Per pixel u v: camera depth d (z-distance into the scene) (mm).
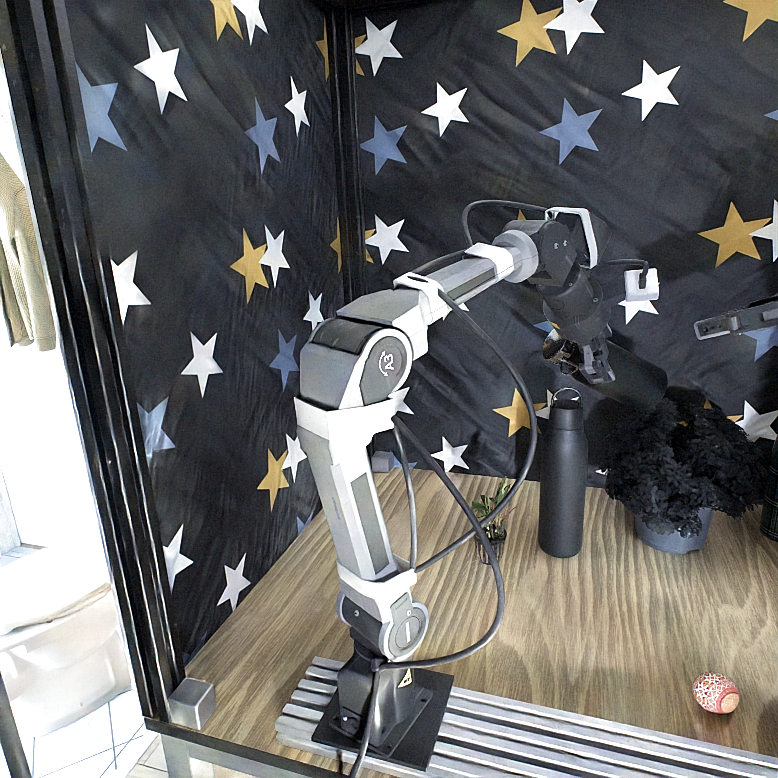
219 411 831
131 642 682
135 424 622
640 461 926
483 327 1188
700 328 709
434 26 1054
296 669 779
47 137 512
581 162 1044
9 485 2698
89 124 592
